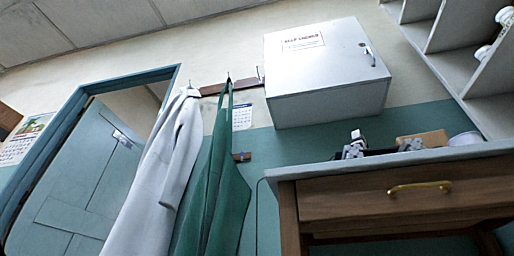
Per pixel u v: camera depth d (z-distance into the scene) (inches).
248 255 32.88
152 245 33.48
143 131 112.81
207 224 32.35
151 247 33.28
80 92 77.93
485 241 25.79
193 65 69.98
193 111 50.67
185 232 33.16
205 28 85.02
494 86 29.53
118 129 90.93
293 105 40.48
